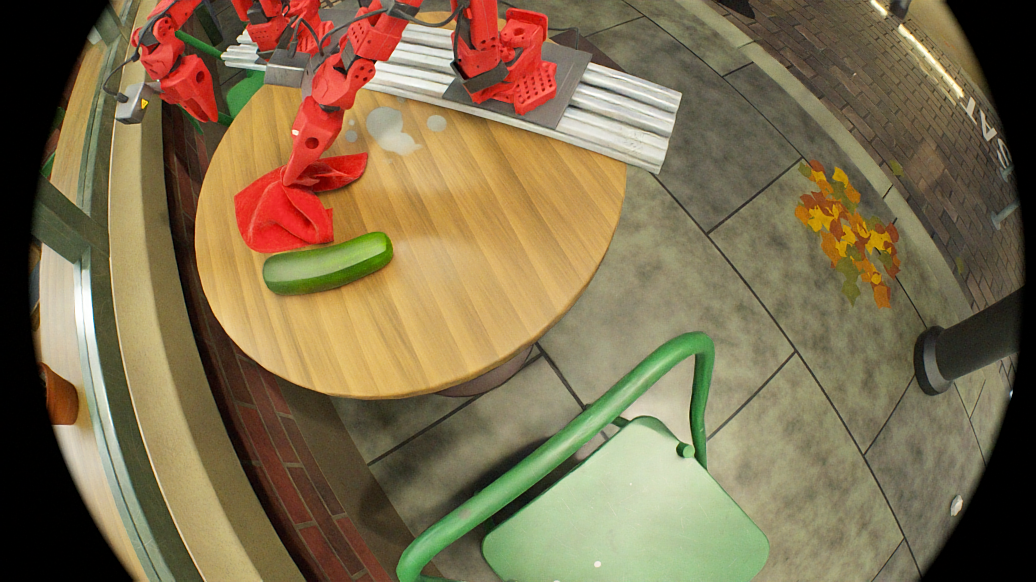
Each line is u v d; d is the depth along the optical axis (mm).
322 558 535
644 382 366
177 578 262
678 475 634
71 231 360
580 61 549
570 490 630
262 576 321
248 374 717
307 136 386
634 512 614
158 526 292
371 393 428
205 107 399
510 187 516
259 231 481
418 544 316
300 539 520
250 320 454
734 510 606
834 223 1322
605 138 506
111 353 375
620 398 360
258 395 709
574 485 633
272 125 565
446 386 446
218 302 462
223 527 331
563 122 514
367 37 335
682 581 563
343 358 441
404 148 538
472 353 444
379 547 757
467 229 495
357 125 556
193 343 489
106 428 311
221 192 523
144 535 269
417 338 450
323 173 471
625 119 526
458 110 559
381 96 576
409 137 545
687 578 564
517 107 500
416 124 554
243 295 466
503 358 445
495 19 373
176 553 291
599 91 535
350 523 722
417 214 503
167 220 564
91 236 410
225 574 308
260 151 547
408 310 461
